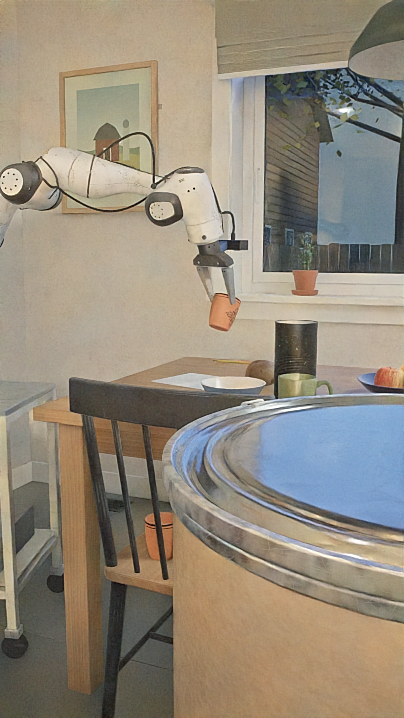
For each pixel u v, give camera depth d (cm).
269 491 54.2
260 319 271.8
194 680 56.7
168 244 284.1
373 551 44.1
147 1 272.4
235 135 270.6
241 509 52.5
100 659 169.0
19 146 305.6
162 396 116.4
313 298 260.0
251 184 280.8
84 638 163.4
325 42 242.6
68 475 158.1
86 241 299.3
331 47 242.6
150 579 132.7
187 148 274.8
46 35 292.6
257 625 47.9
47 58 294.0
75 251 302.2
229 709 51.5
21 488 317.9
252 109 276.1
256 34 251.4
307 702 45.4
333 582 41.8
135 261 291.3
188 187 158.7
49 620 200.6
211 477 58.6
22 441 321.6
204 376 194.8
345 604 42.1
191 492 53.4
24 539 202.3
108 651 140.2
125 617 202.8
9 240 303.5
